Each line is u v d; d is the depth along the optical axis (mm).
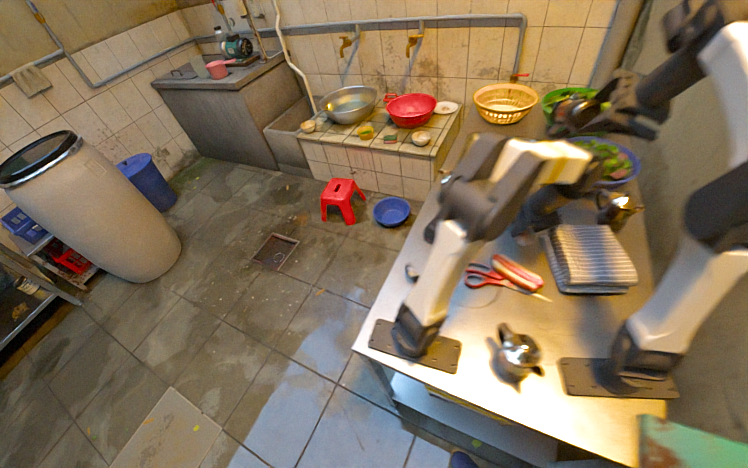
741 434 333
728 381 382
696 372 450
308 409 1235
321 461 1100
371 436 1135
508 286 674
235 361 1429
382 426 1153
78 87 1940
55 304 1871
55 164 1258
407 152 1709
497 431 927
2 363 1600
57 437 1269
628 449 445
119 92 2183
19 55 1610
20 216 1809
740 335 384
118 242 1582
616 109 471
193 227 2191
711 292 332
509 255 737
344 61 2134
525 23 1459
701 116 609
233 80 1950
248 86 2020
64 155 1290
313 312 1552
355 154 1935
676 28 386
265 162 2494
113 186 1512
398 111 1983
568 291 625
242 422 1233
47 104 1807
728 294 428
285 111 2352
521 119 1147
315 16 1967
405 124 1817
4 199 1713
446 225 410
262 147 2348
